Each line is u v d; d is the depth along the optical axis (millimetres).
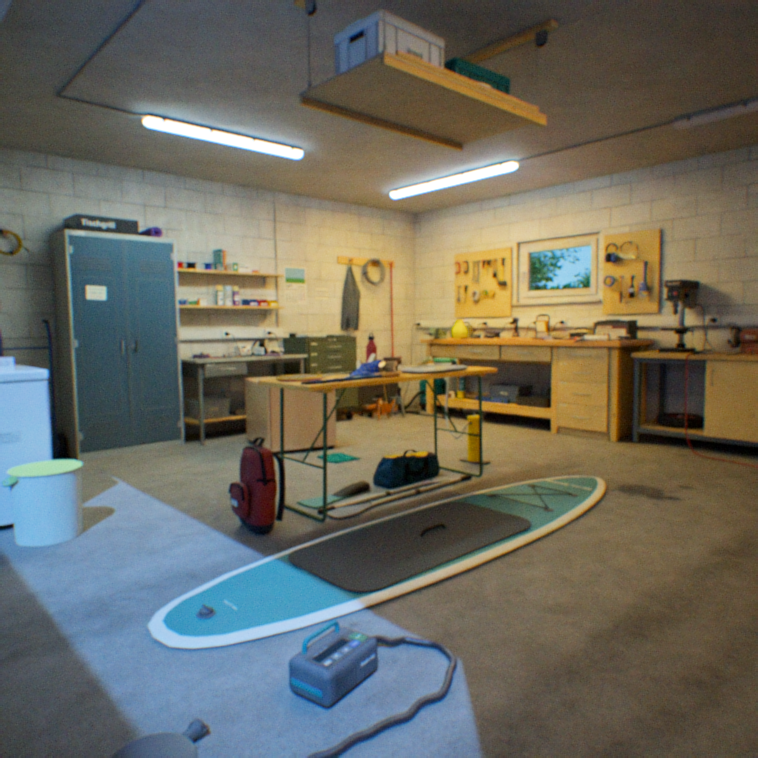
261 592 2357
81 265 4765
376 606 2282
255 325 6363
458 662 1897
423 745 1526
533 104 3972
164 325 5244
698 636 2035
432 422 6535
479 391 4092
